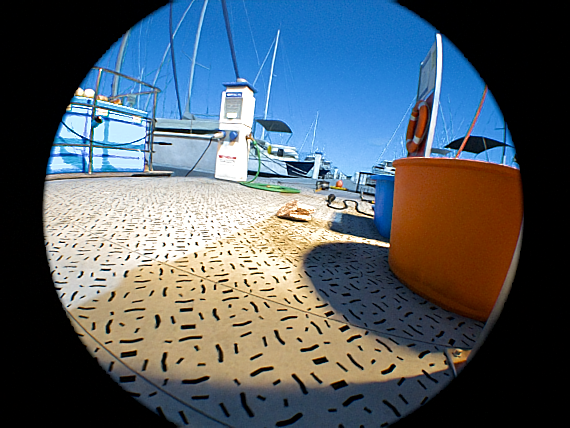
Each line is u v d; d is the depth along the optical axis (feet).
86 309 0.690
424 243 1.099
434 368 0.637
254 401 0.500
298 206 2.775
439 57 5.631
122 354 0.558
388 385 0.578
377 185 2.989
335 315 0.920
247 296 0.992
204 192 3.906
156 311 0.775
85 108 4.196
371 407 0.501
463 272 0.930
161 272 1.104
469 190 0.870
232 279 1.106
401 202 1.293
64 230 1.300
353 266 1.483
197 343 0.666
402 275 1.271
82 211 1.785
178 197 3.111
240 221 2.257
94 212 1.819
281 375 0.594
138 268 1.053
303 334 0.783
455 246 0.950
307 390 0.552
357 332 0.822
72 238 1.215
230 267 1.232
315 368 0.633
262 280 1.139
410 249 1.199
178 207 2.493
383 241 2.231
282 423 0.459
